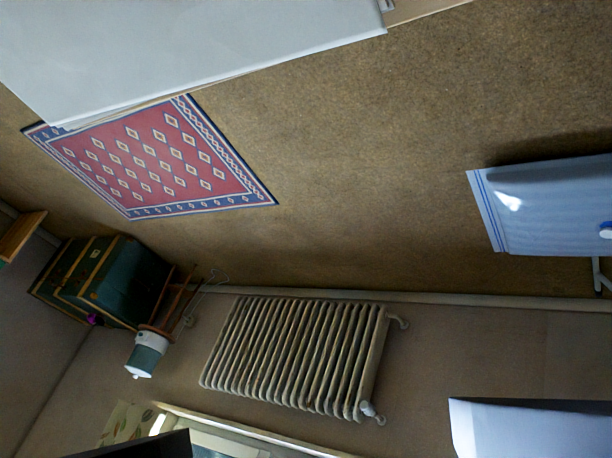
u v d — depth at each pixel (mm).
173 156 1998
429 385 2030
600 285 1782
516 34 1097
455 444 89
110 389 3083
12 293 3180
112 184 2403
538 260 1804
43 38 474
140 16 409
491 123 1333
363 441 2024
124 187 2389
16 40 490
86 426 2977
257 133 1701
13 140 2357
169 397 2768
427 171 1584
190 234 2630
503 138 1364
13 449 3163
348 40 363
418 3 349
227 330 2653
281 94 1499
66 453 2916
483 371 1952
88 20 433
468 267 2003
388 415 2040
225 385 2418
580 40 1062
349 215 1959
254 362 2452
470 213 1697
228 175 1986
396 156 1571
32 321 3284
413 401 2022
